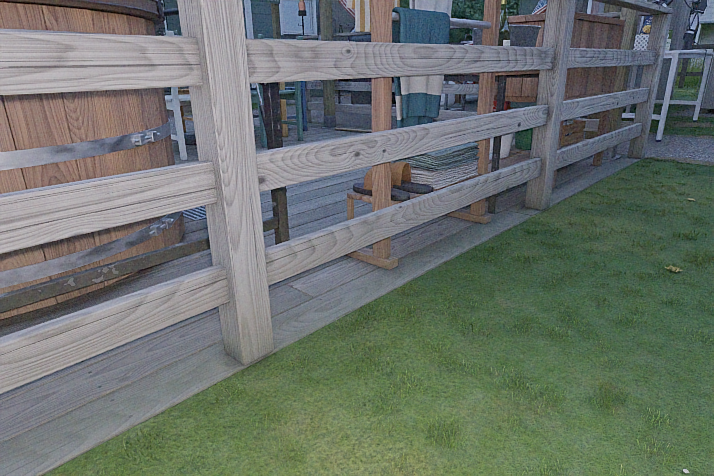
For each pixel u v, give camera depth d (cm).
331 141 117.8
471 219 207.1
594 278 152.1
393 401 98.3
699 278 150.9
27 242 74.9
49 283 121.1
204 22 84.6
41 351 80.0
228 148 93.7
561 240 184.7
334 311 133.6
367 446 86.8
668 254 169.8
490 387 102.0
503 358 111.9
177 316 97.3
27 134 120.0
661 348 114.8
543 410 95.1
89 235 137.1
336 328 125.8
